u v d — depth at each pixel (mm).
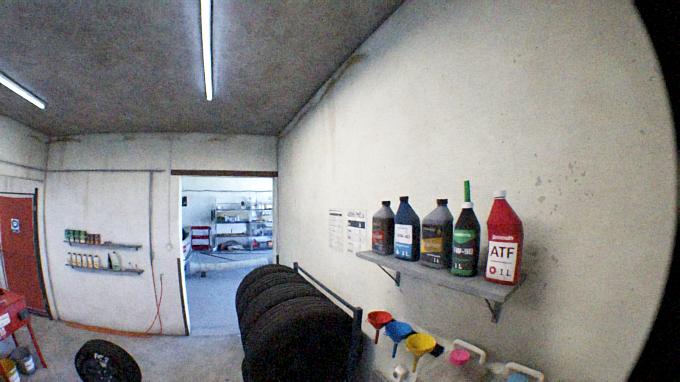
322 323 933
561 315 216
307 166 2053
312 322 919
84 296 2151
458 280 463
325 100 1678
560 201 288
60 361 1180
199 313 3280
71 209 2224
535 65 311
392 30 890
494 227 406
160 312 2490
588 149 199
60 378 951
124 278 2393
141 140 2614
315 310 954
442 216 592
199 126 2625
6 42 451
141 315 2400
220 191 8924
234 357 2197
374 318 921
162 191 2661
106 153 2449
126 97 1637
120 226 2449
